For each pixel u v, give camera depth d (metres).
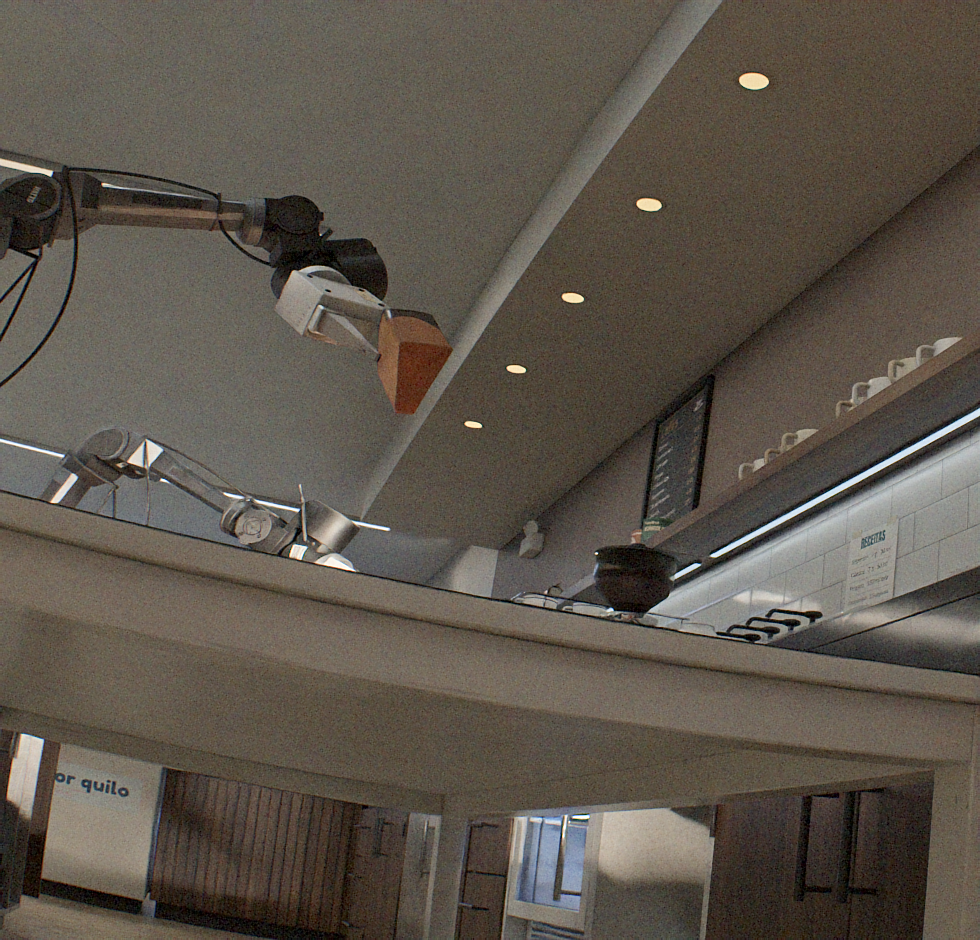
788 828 1.378
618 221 3.349
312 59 3.152
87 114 3.384
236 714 1.238
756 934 1.360
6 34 2.999
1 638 0.974
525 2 2.934
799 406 3.424
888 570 2.709
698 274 3.596
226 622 0.606
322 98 3.320
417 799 2.019
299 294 1.148
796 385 3.487
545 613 0.676
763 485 2.967
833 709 0.735
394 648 0.641
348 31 3.042
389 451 5.703
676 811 1.999
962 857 0.730
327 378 5.166
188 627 0.595
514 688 0.660
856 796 1.271
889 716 0.748
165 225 1.182
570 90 3.268
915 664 1.193
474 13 2.975
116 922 4.260
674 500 4.088
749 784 1.021
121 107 3.353
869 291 3.243
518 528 6.010
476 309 4.328
